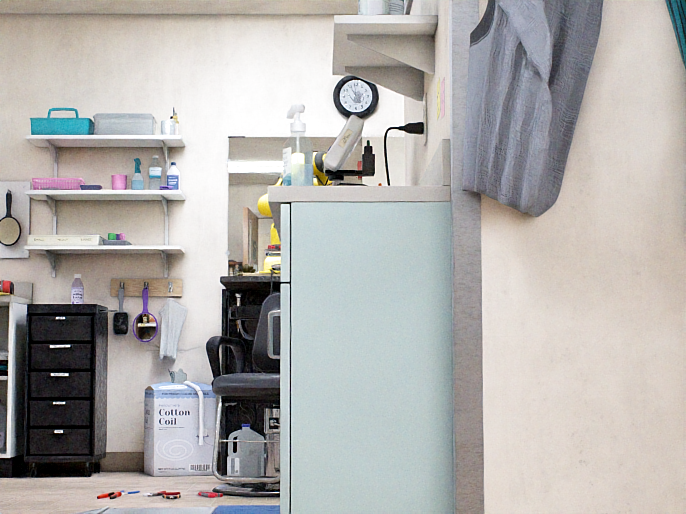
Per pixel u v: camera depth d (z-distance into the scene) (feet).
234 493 18.846
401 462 8.622
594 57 8.721
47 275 23.985
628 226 8.632
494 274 8.597
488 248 8.610
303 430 8.632
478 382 8.534
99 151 24.180
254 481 18.506
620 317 8.583
